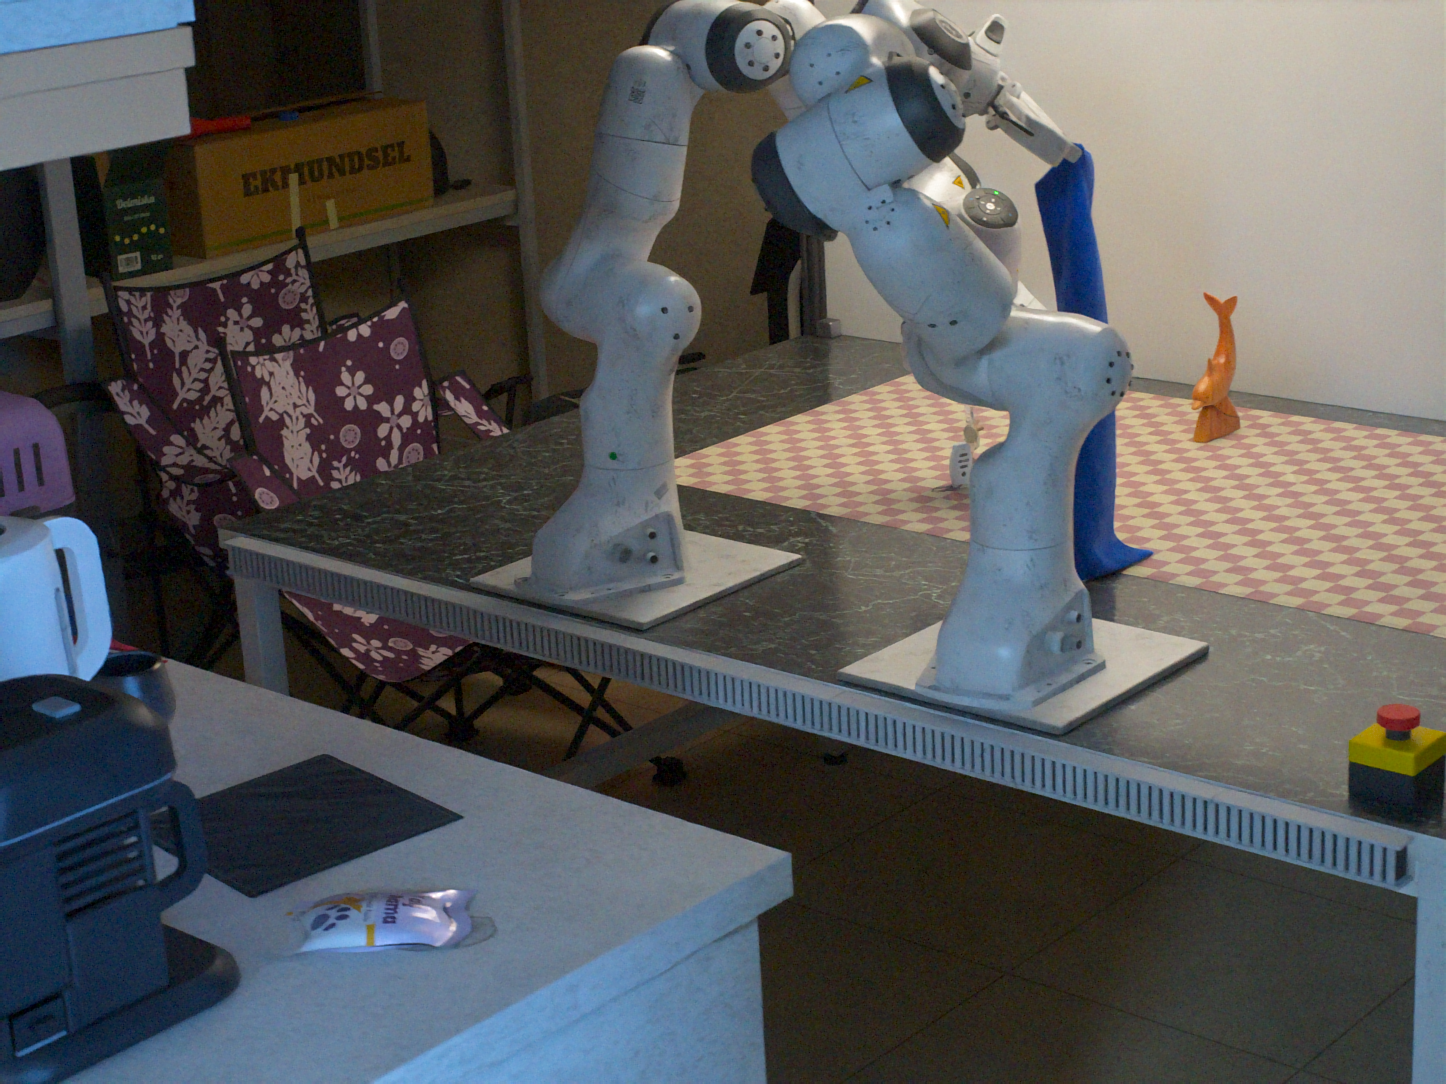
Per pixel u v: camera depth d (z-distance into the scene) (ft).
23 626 7.080
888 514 11.079
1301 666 9.130
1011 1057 11.654
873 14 9.519
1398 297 11.995
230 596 16.842
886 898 13.266
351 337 14.708
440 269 20.021
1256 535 10.545
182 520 15.845
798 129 8.240
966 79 9.448
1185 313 12.780
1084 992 12.199
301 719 7.957
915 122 8.076
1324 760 8.328
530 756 15.334
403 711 16.143
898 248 8.155
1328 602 9.738
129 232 16.379
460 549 10.935
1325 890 13.090
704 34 9.871
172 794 6.309
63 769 5.748
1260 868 13.371
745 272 17.938
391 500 11.681
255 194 17.122
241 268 17.072
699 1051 6.792
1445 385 11.955
